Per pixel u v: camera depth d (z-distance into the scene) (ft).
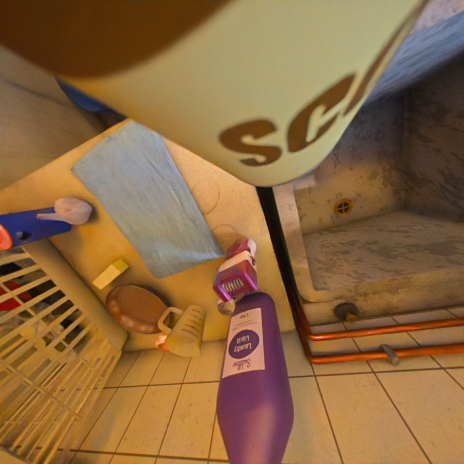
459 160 1.252
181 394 1.178
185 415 1.053
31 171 2.090
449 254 1.097
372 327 1.059
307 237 1.972
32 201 1.090
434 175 1.446
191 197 0.921
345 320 1.275
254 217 0.953
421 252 1.191
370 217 1.887
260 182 0.278
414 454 0.667
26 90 2.281
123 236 1.117
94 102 3.000
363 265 1.269
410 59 0.865
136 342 1.607
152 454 0.935
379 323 1.167
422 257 1.149
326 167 1.767
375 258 1.292
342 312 1.197
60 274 1.191
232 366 0.764
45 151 2.298
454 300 1.091
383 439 0.724
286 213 0.990
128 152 0.855
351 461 0.701
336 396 0.899
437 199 1.479
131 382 1.402
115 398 1.318
